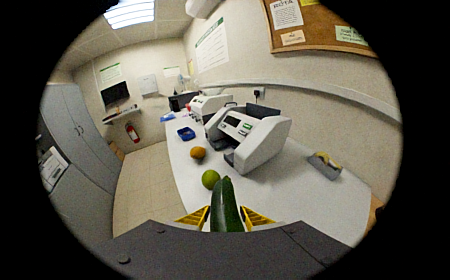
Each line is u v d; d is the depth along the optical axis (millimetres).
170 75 1404
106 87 868
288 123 287
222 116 427
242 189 262
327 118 263
